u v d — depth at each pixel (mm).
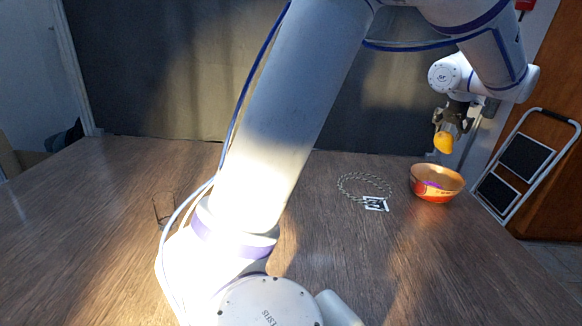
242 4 1242
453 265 894
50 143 1966
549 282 867
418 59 1363
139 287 728
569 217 2065
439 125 1094
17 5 1820
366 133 1542
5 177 1398
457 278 848
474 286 827
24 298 675
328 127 1521
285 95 420
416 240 983
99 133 1465
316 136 472
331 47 413
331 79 432
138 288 725
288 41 419
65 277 734
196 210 479
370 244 944
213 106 1470
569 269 2007
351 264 860
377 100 1462
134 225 924
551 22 1997
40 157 1825
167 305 691
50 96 2120
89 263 779
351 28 416
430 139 1580
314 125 449
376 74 1393
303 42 409
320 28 404
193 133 1532
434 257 918
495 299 793
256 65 490
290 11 430
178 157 1357
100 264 779
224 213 453
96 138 1457
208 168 1290
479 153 2490
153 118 1491
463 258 925
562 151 1796
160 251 476
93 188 1080
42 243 825
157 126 1511
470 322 724
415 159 1580
